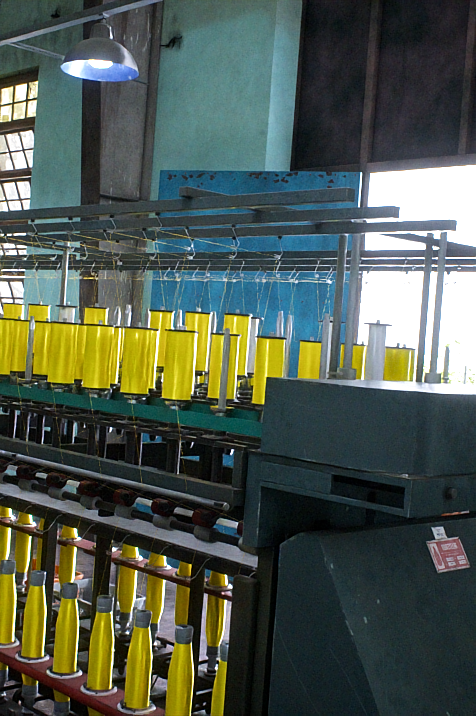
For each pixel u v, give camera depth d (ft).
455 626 8.166
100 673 9.585
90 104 24.741
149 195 25.704
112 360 10.319
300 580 7.722
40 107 29.339
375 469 7.093
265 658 7.987
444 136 20.865
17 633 12.941
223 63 23.999
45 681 10.000
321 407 7.364
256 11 23.290
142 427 8.543
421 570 8.225
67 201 28.222
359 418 7.117
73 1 28.386
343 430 7.213
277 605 7.878
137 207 7.847
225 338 8.222
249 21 23.438
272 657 7.894
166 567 12.978
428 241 9.414
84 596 19.102
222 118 23.951
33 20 29.769
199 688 11.300
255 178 22.770
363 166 22.109
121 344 13.169
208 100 24.317
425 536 8.474
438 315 9.376
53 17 29.049
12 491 11.790
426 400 7.026
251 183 22.804
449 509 7.159
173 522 9.267
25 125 30.365
